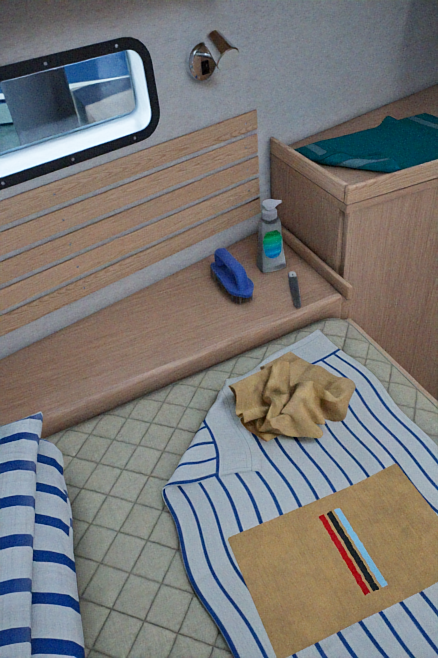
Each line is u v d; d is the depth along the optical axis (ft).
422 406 2.872
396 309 4.330
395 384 3.013
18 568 1.769
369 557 2.231
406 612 2.056
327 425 2.800
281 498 2.488
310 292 3.816
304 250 4.082
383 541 2.279
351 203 3.410
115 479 2.680
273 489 2.530
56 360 3.481
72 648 1.710
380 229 3.697
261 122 4.014
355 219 3.541
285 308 3.697
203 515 2.455
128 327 3.687
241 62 3.637
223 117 3.766
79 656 1.727
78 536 2.452
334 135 4.374
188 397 3.076
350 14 4.058
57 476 2.312
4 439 2.211
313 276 3.969
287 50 3.840
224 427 2.831
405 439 2.685
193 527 2.410
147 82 3.250
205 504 2.499
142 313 3.799
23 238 3.221
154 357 3.419
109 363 3.412
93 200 3.399
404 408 2.869
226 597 2.157
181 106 3.504
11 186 3.046
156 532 2.433
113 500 2.584
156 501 2.558
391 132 4.261
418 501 2.373
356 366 3.116
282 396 2.829
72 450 2.850
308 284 3.895
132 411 3.036
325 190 3.603
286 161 3.986
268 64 3.792
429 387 5.343
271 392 2.835
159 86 3.333
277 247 3.960
